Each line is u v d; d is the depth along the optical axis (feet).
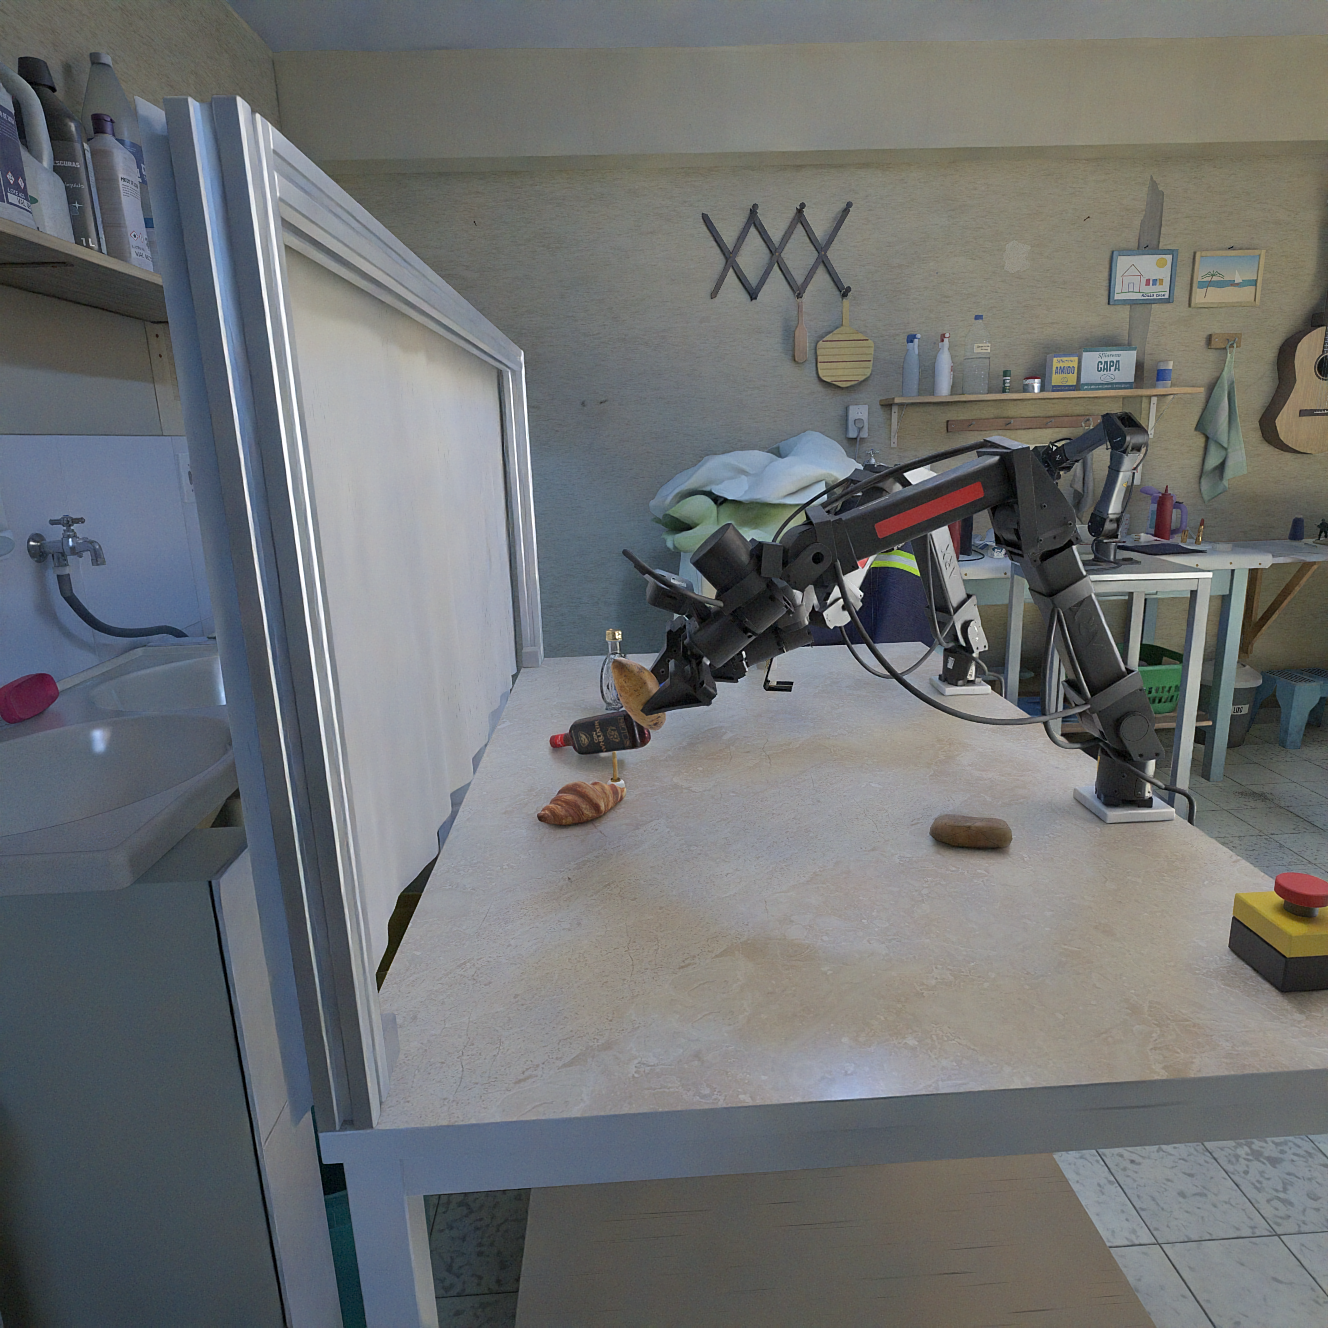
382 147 9.836
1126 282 11.070
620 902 2.964
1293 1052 2.156
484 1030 2.339
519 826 3.579
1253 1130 2.173
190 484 7.218
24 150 4.532
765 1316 3.568
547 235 10.638
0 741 4.461
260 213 1.582
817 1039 2.261
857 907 2.882
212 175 1.567
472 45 9.531
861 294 10.976
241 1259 3.523
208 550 1.701
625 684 3.302
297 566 1.706
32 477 5.329
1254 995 2.375
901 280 10.960
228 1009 3.260
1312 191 10.963
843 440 11.384
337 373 2.553
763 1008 2.390
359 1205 2.097
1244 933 2.516
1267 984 2.419
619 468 11.320
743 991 2.466
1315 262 11.168
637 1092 2.098
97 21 6.286
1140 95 10.116
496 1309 4.448
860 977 2.512
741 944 2.695
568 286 10.784
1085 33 9.759
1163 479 11.722
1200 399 11.501
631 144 9.967
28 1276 3.489
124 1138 3.365
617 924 2.830
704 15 9.050
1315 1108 2.167
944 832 3.258
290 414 1.717
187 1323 3.582
